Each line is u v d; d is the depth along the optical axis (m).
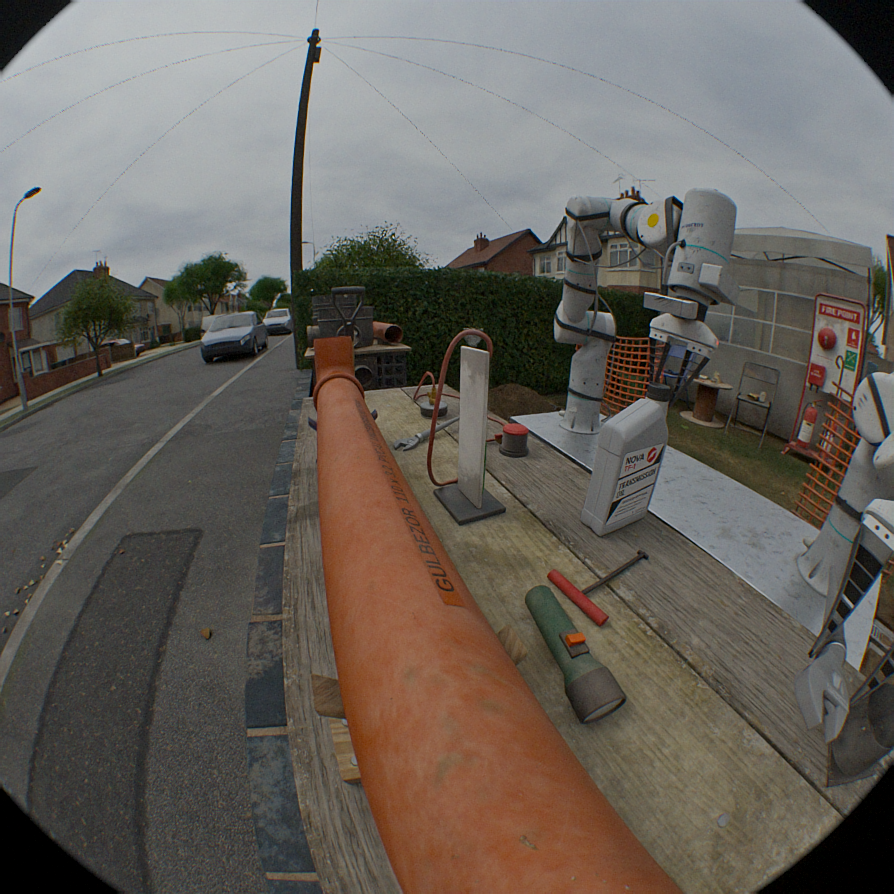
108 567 1.024
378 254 7.646
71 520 1.252
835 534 0.289
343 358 0.864
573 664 0.266
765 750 0.106
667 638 0.303
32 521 1.099
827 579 0.282
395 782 0.085
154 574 1.077
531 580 0.436
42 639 0.492
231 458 2.266
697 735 0.169
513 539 0.527
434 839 0.057
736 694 0.192
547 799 0.069
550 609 0.341
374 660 0.145
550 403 3.633
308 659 0.307
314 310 2.118
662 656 0.280
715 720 0.176
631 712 0.224
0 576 0.586
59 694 0.349
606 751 0.189
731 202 0.302
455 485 0.677
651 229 0.445
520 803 0.068
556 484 0.694
